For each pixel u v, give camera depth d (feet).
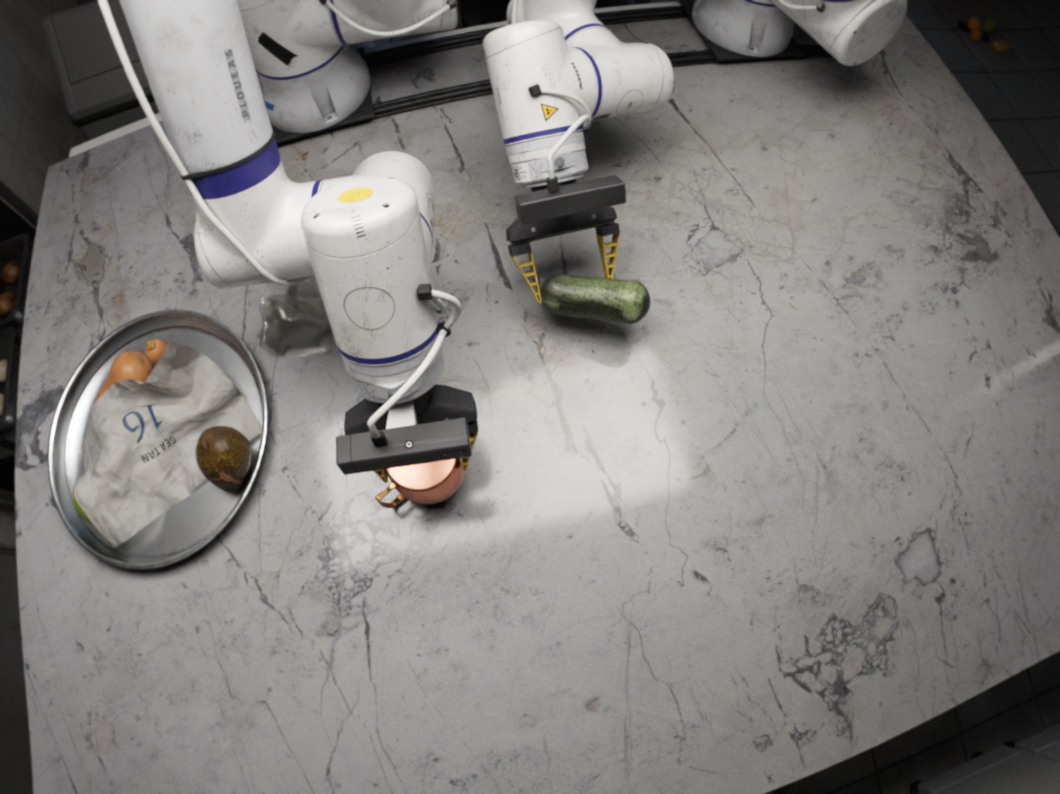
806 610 2.411
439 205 3.058
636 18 3.505
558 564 2.495
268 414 2.711
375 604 2.446
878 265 2.945
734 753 2.230
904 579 2.436
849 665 2.327
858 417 2.681
